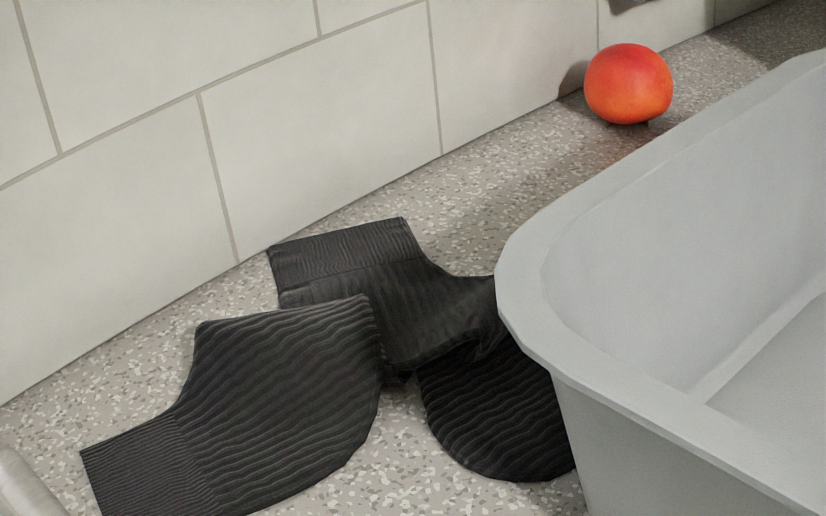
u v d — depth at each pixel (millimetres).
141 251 468
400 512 383
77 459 421
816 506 218
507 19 559
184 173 463
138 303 482
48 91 389
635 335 360
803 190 420
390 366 422
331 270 496
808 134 406
